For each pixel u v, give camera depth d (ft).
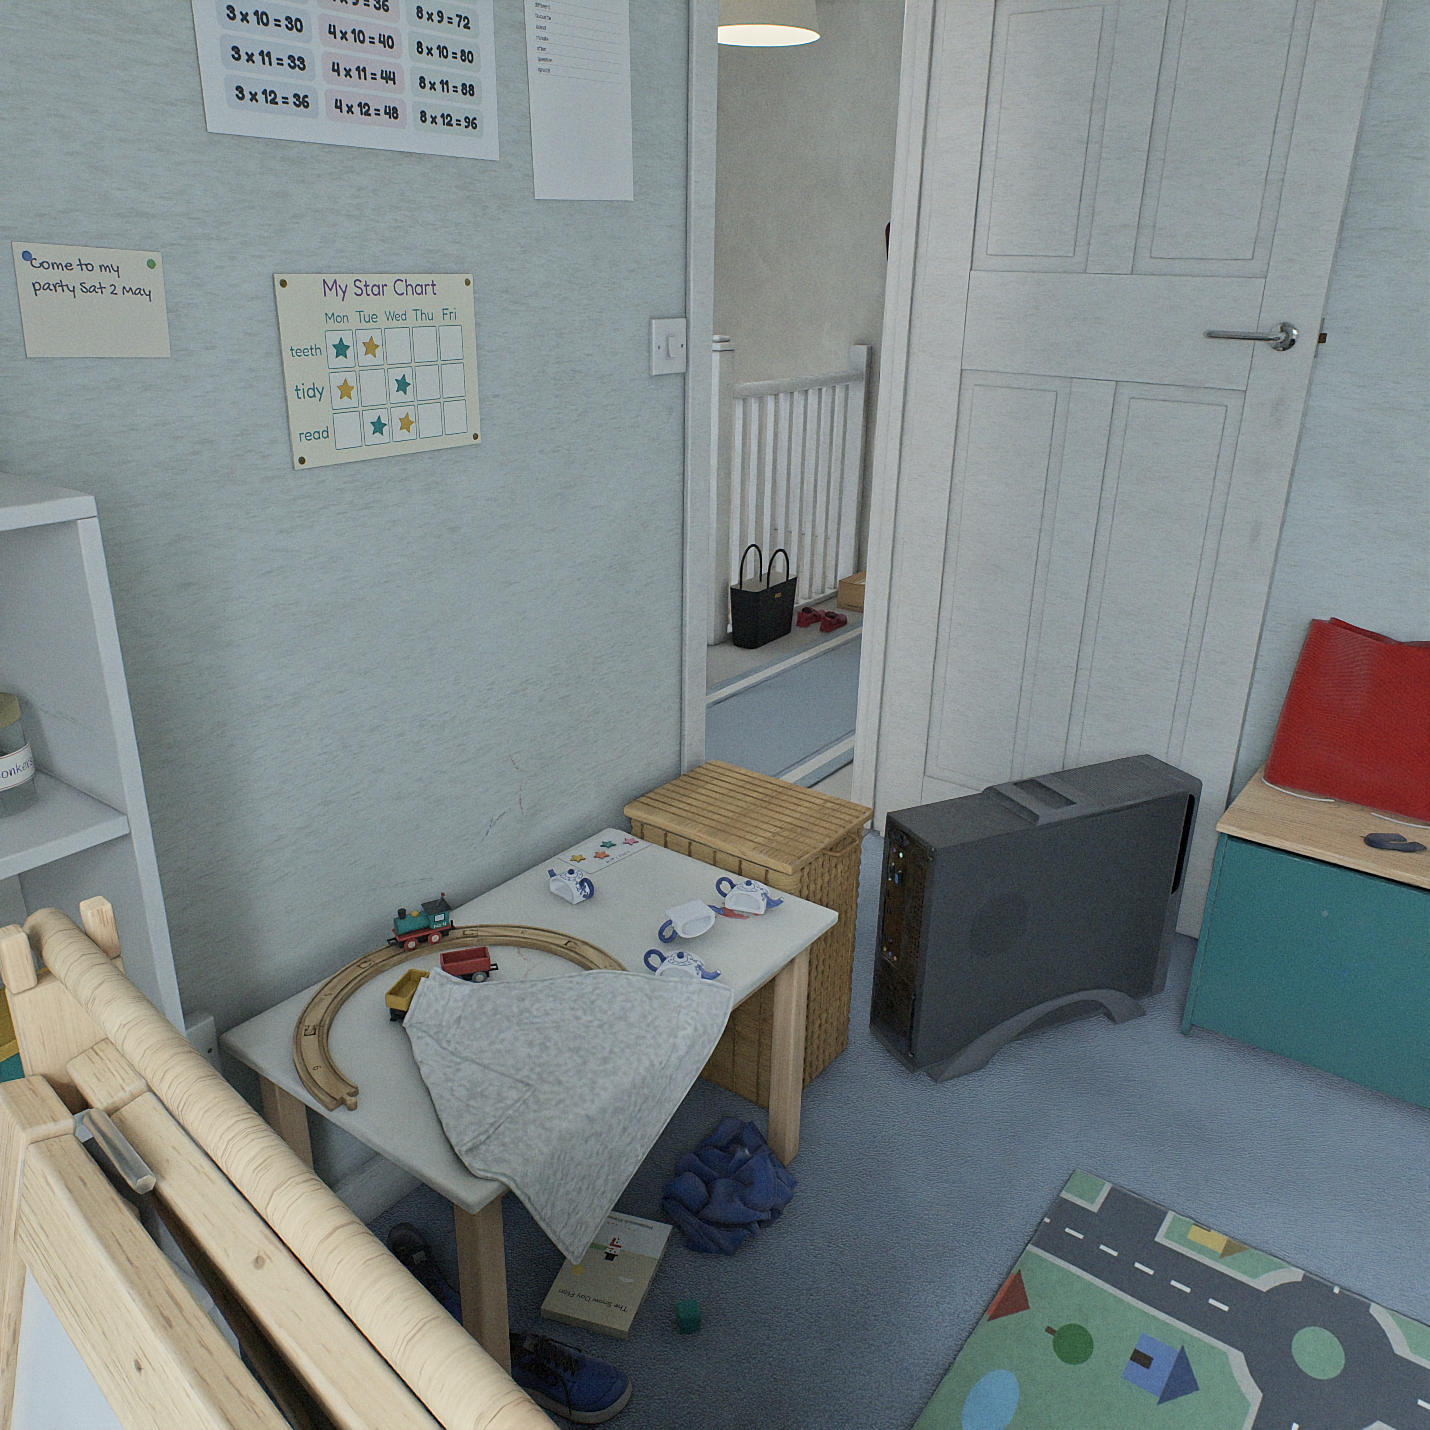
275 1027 4.949
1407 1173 6.396
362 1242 1.080
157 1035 1.353
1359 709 6.983
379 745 5.333
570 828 6.587
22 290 3.721
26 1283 1.484
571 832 6.602
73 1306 1.334
